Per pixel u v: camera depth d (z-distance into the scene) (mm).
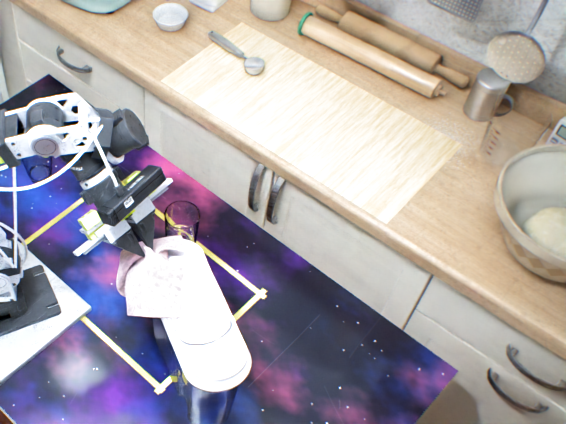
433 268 1402
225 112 1627
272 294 1519
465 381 1582
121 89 1841
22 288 1506
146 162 1737
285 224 1696
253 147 1574
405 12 1686
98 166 1144
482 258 1393
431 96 1623
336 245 1614
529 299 1339
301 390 1394
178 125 1767
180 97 1660
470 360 1520
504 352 1433
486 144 1564
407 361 1427
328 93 1658
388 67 1649
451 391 1638
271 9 1782
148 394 1392
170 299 1227
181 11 1801
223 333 1211
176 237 1279
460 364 1559
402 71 1634
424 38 1675
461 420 1678
